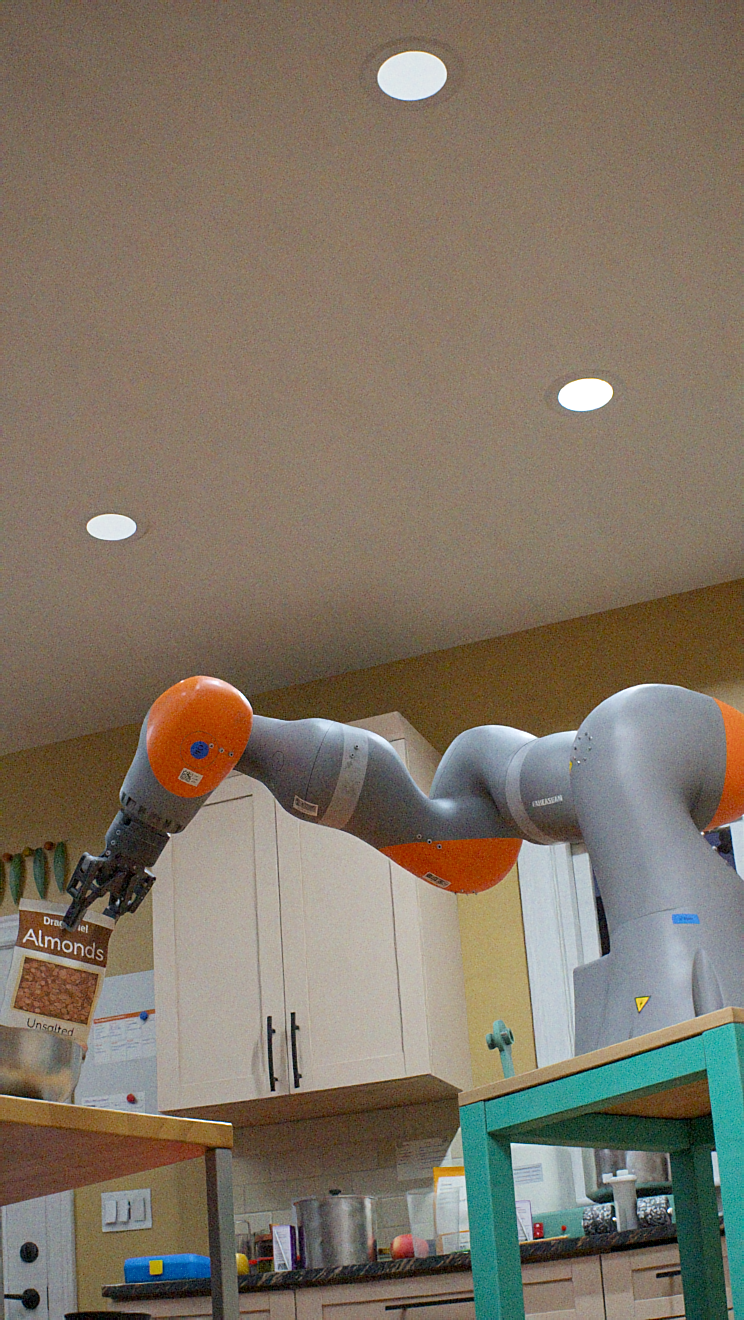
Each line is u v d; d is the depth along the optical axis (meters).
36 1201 4.745
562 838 2.081
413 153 3.076
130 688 5.032
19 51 2.759
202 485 4.065
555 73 2.901
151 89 2.876
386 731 4.504
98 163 3.038
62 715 5.170
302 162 3.080
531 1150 3.907
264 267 3.351
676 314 3.566
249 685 5.065
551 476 4.128
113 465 3.959
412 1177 4.349
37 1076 1.800
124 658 4.855
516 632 4.863
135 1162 1.951
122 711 5.171
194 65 2.831
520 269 3.406
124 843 2.165
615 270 3.422
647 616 4.723
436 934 4.382
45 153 2.999
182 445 3.906
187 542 4.300
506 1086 1.742
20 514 4.122
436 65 2.866
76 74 2.824
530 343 3.636
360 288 3.432
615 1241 3.471
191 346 3.570
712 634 4.626
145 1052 4.788
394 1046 4.175
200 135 2.994
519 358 3.684
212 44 2.789
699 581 4.658
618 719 1.865
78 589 4.477
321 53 2.828
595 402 3.846
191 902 4.555
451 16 2.764
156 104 2.911
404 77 2.889
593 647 4.751
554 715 4.717
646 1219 3.551
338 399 3.783
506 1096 1.742
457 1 2.732
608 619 4.766
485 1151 1.741
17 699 5.050
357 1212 3.809
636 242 3.343
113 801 5.171
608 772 1.845
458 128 3.021
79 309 3.425
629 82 2.927
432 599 4.657
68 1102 4.813
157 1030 4.435
